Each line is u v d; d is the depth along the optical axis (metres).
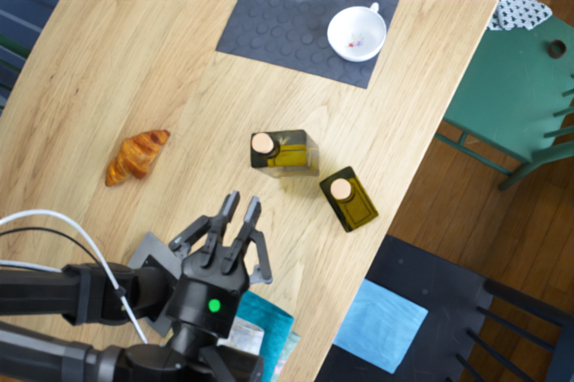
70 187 0.644
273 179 0.644
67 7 0.665
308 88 0.652
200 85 0.653
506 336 1.370
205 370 0.342
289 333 0.611
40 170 0.646
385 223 0.640
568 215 1.392
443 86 0.652
